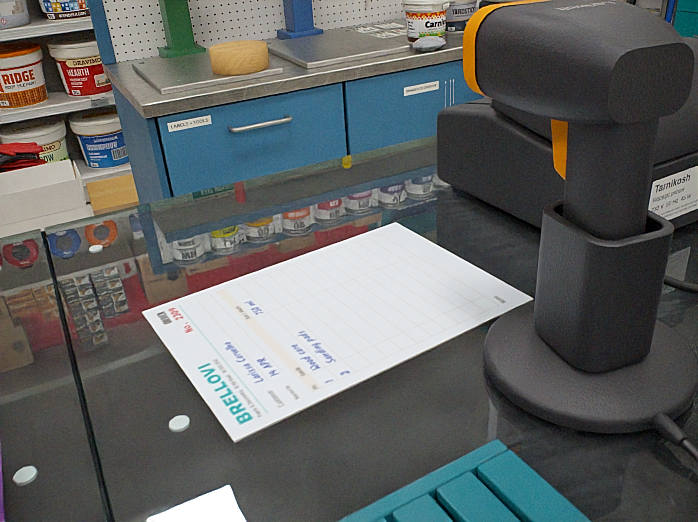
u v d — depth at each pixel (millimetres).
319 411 358
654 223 311
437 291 436
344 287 448
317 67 1805
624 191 291
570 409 314
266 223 572
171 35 1962
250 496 309
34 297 485
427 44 1877
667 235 297
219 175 1751
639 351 327
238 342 400
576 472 310
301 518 296
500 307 415
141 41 2048
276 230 558
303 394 354
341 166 681
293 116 1779
